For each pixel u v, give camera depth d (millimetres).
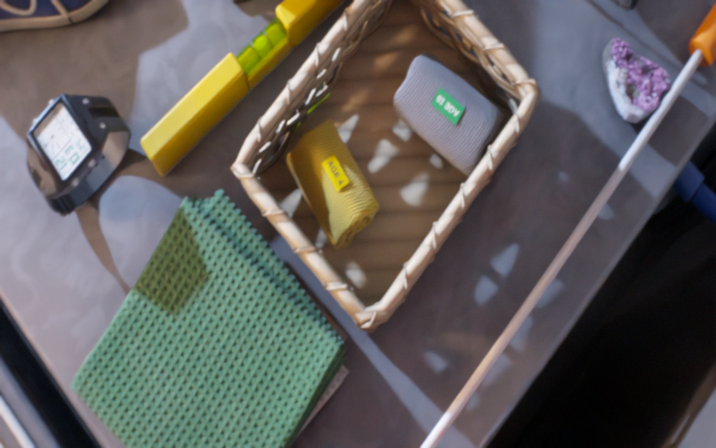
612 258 706
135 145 720
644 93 706
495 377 688
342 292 631
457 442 678
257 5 743
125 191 713
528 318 696
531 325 695
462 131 669
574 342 1681
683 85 710
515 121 655
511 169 719
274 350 658
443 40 726
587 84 733
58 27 738
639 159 721
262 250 675
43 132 646
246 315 663
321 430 679
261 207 645
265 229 708
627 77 710
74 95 655
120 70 732
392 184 709
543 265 704
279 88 730
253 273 668
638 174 719
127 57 734
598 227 710
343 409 682
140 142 720
